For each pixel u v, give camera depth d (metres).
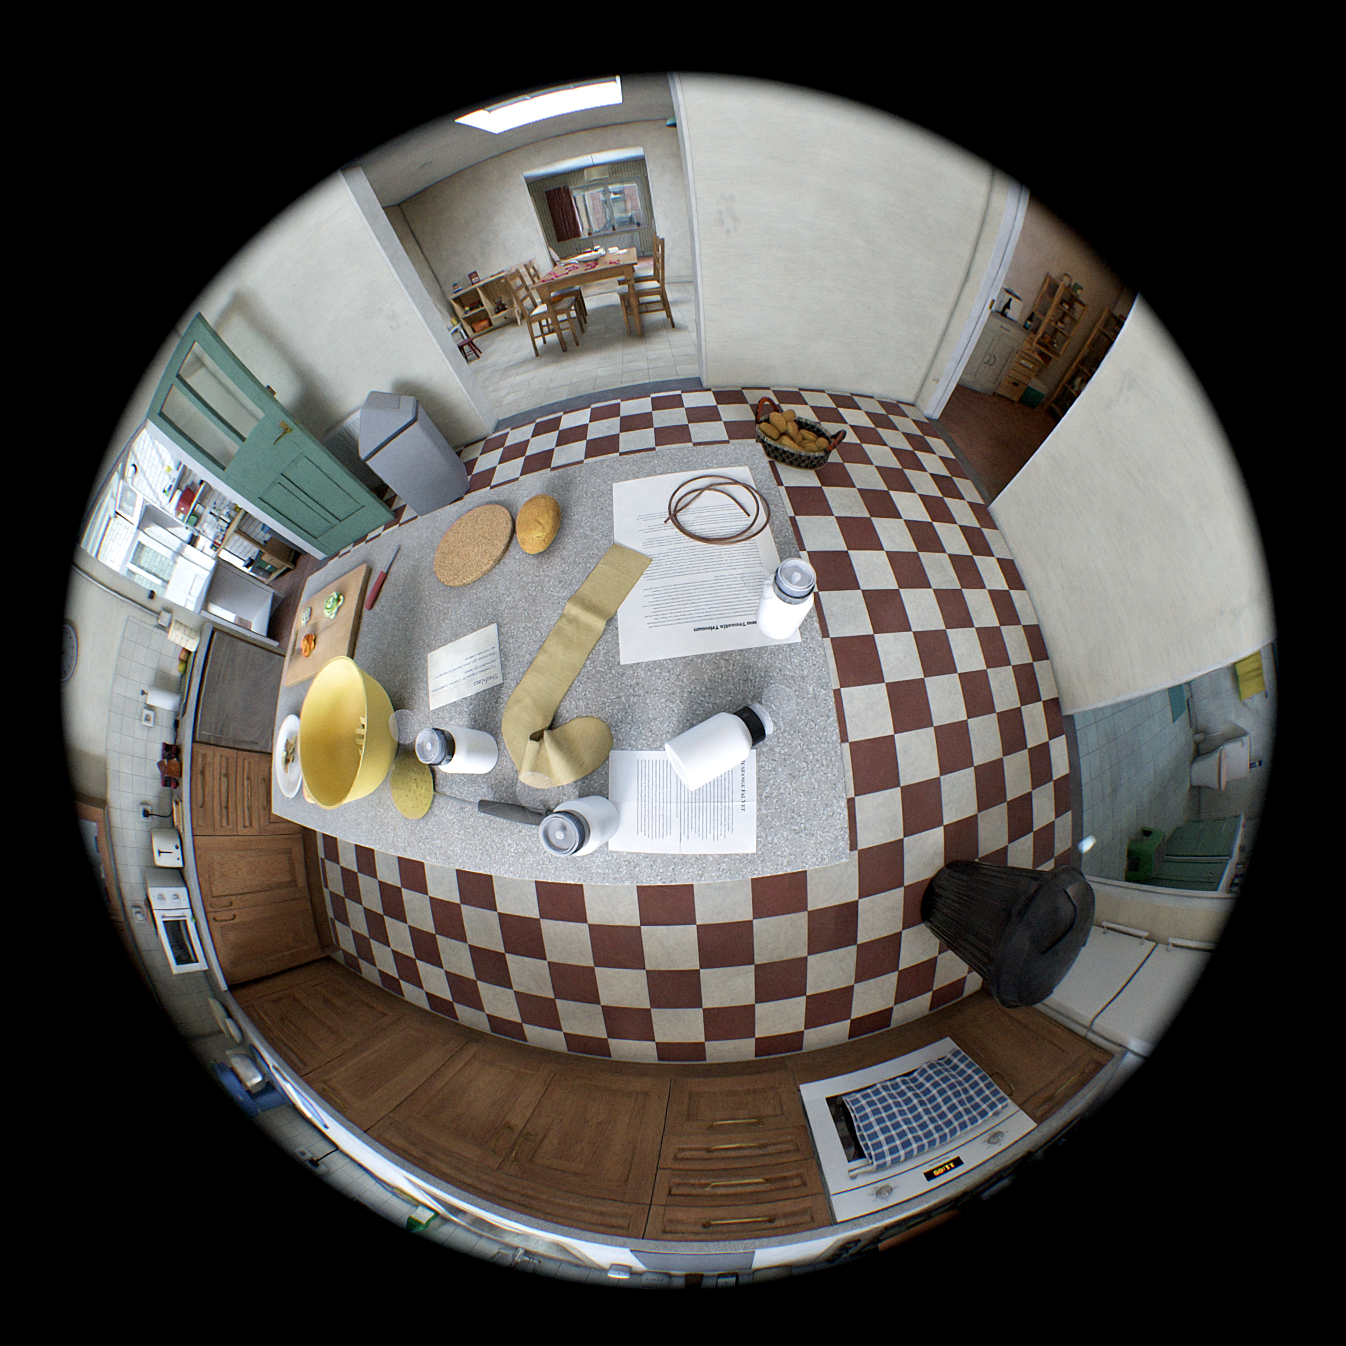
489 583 0.499
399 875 1.132
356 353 0.831
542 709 0.432
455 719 0.445
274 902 0.732
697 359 1.843
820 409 1.577
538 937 1.030
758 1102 0.527
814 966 0.905
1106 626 0.668
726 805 0.382
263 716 0.949
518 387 2.010
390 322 0.768
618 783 0.401
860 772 1.079
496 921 1.056
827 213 0.464
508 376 2.126
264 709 0.959
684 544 0.475
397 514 1.746
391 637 0.503
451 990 0.964
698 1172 0.262
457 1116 0.344
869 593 1.242
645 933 1.011
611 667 0.439
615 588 0.465
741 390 1.674
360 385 1.046
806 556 1.310
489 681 0.453
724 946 0.971
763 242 0.712
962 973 0.765
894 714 1.113
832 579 1.273
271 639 1.584
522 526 0.446
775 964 0.928
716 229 0.664
